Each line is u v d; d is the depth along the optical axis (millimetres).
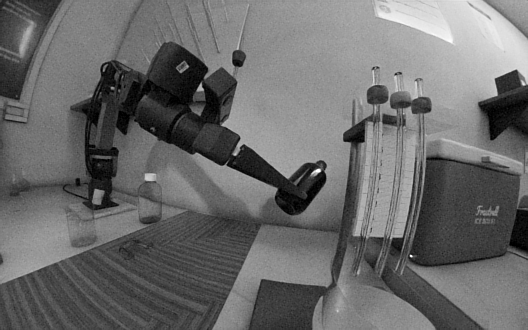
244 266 218
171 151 473
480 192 125
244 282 181
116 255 164
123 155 508
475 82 316
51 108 292
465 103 334
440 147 141
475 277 95
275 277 199
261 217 440
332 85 403
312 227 422
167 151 475
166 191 480
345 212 141
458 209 134
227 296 151
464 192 132
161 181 482
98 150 268
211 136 133
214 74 125
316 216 420
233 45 424
